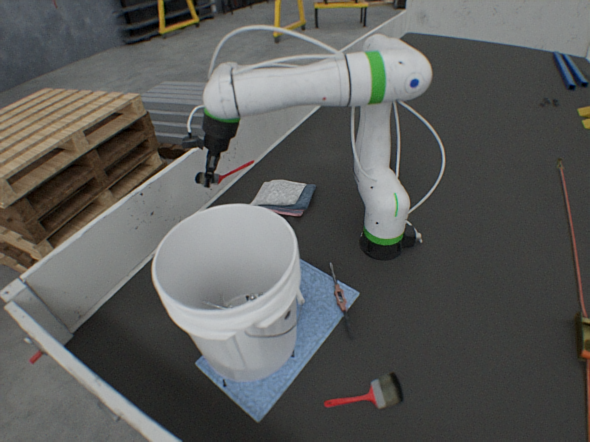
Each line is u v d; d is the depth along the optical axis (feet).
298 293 2.721
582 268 3.319
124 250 3.470
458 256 3.582
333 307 3.170
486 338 2.825
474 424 2.297
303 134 5.929
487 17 10.517
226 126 2.875
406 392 2.531
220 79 2.313
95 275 3.213
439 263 3.524
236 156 4.833
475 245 3.690
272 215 2.513
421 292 3.255
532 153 5.151
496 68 8.573
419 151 5.311
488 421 2.301
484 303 3.103
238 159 4.899
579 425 2.179
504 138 5.555
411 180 4.710
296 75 2.348
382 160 3.529
